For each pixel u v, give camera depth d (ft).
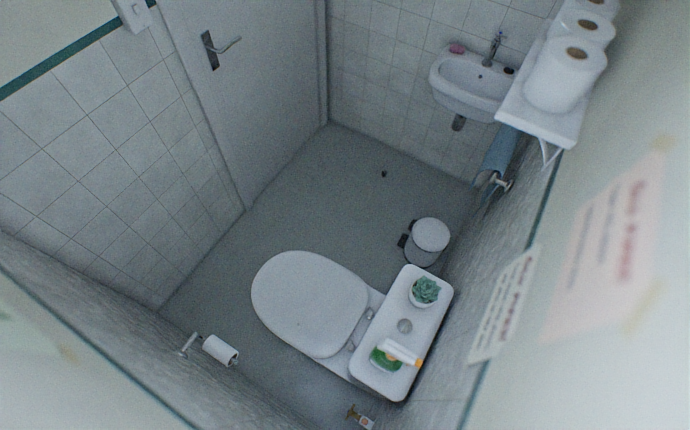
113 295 3.872
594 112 2.016
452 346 2.395
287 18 4.917
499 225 3.074
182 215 5.011
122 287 4.590
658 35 1.613
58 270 2.924
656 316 0.747
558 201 1.837
